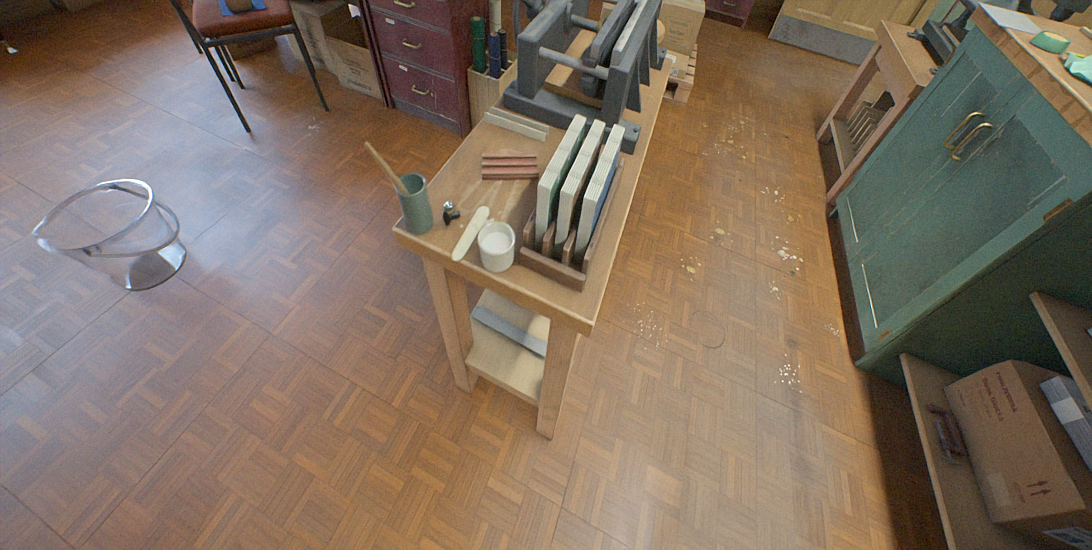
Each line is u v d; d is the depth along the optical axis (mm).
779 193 2062
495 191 798
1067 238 927
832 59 3200
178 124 1944
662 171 2082
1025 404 1026
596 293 668
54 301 1329
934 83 1459
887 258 1442
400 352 1335
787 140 2386
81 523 984
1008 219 1027
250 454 1110
